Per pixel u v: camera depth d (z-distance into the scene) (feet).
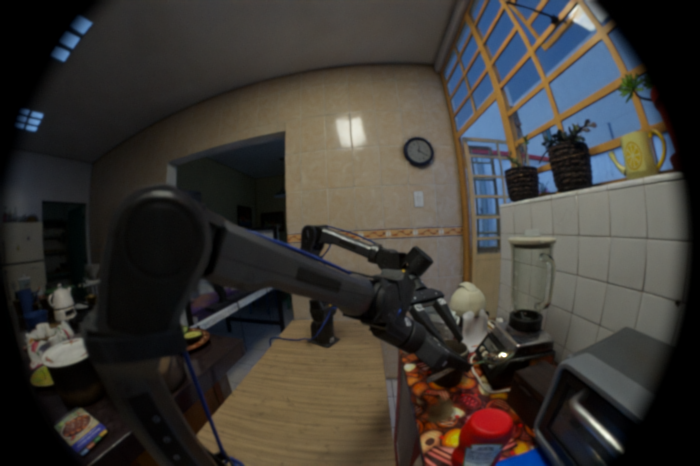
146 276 0.275
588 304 1.082
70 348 0.833
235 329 8.766
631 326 0.588
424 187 4.990
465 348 1.559
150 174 5.923
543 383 0.869
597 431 0.235
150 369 0.280
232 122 5.449
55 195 4.445
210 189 11.057
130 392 0.243
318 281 0.675
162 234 0.298
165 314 0.295
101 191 6.451
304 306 5.467
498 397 1.186
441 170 4.916
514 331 1.412
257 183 16.523
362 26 3.507
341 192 5.214
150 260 0.281
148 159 5.919
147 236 0.277
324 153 5.208
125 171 6.132
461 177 4.759
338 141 5.154
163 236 0.300
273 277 0.549
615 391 0.287
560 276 1.483
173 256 0.314
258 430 1.115
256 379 1.737
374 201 5.141
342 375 1.845
